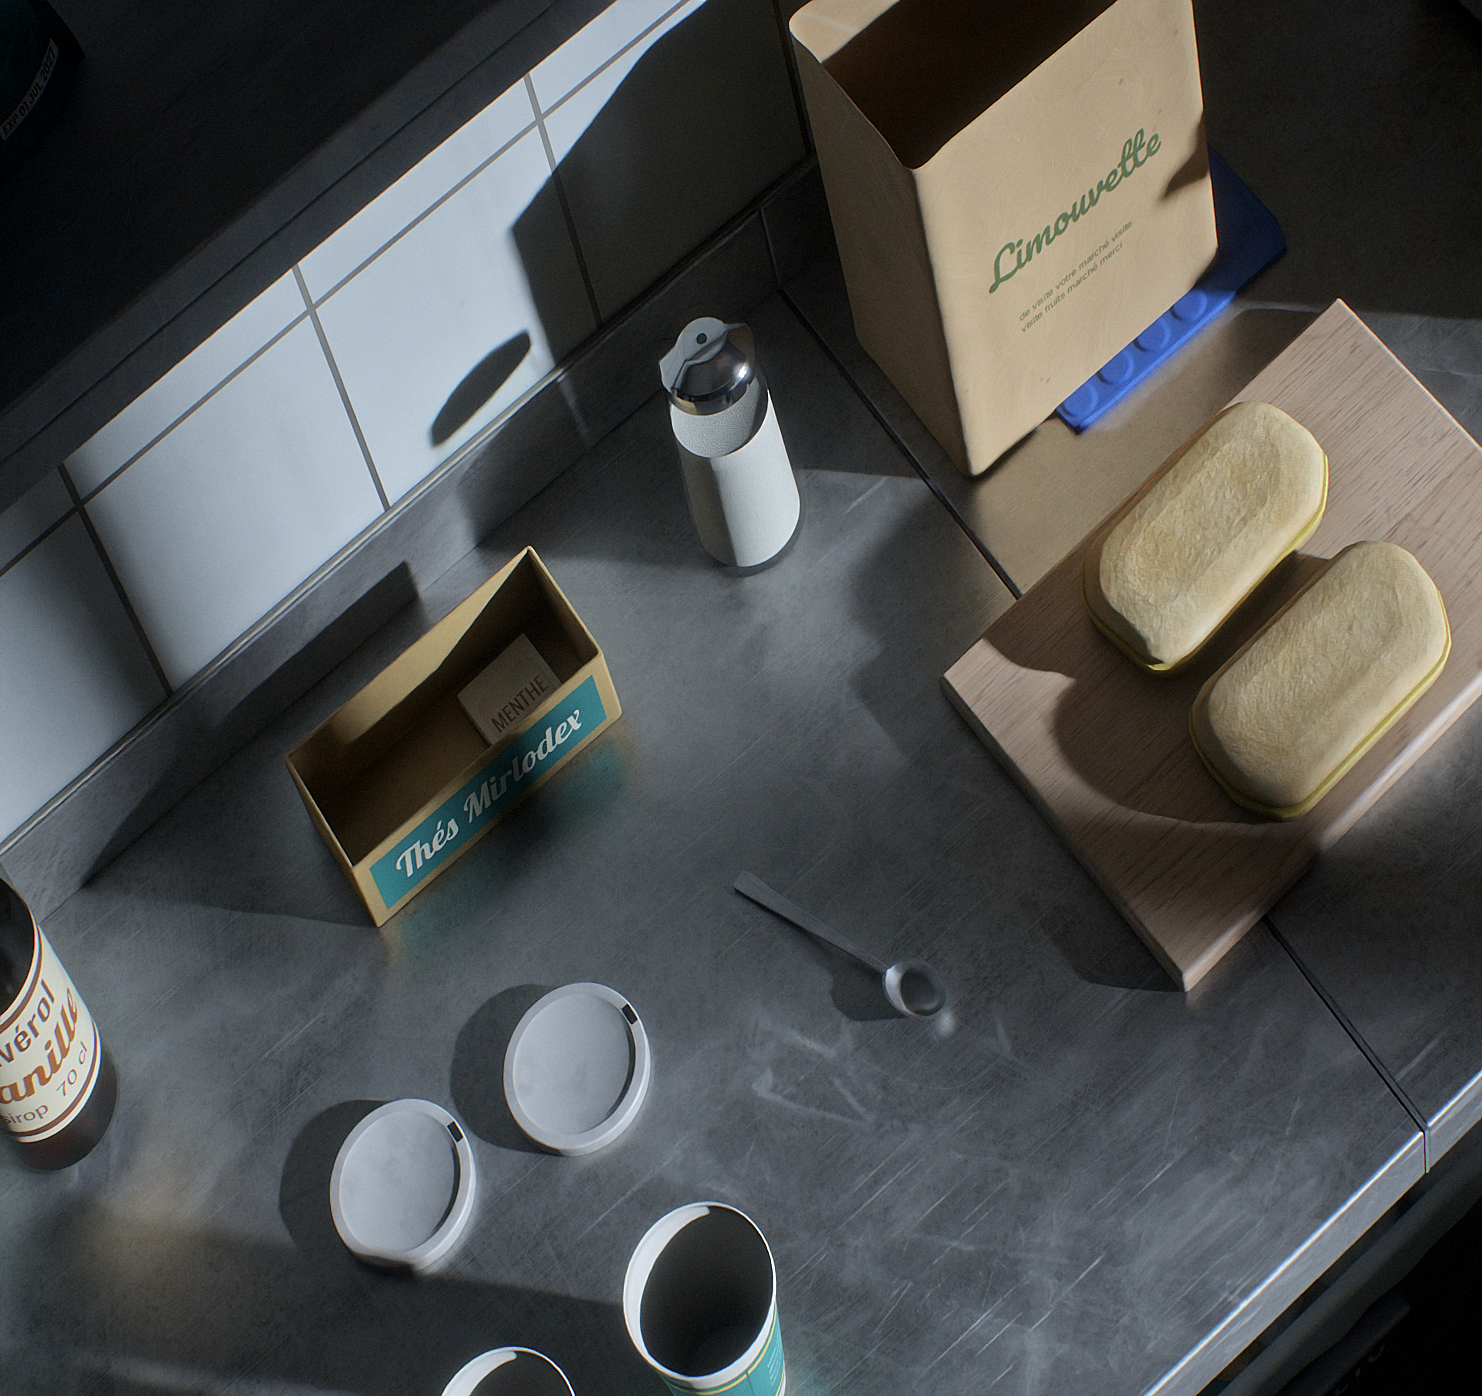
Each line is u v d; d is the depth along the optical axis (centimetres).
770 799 182.1
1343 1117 166.9
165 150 137.1
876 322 189.6
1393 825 173.7
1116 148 179.8
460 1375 160.3
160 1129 180.5
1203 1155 167.6
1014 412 187.4
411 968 181.8
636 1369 168.6
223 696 187.2
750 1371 159.7
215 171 136.0
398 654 191.3
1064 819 176.2
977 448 186.9
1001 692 180.5
